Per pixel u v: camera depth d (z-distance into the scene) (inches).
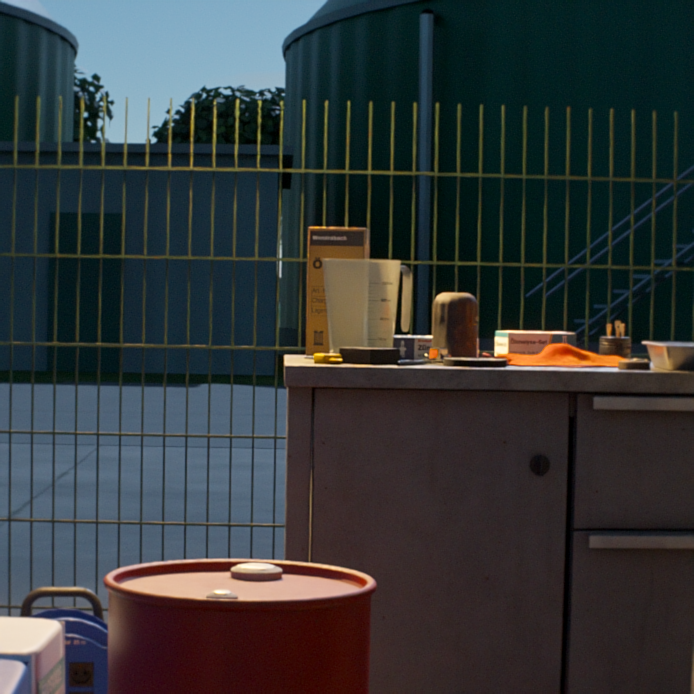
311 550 133.72
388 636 133.22
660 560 133.66
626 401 131.87
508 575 133.35
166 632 95.34
